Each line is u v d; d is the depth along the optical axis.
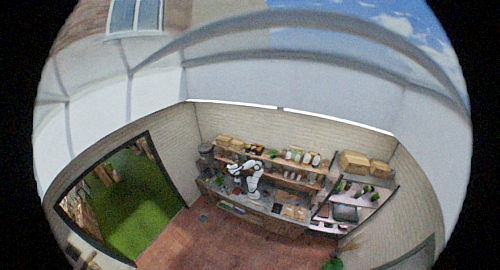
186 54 1.848
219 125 2.229
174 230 2.020
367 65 0.536
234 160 2.266
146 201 2.514
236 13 3.431
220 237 2.054
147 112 0.953
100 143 0.807
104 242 0.927
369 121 0.712
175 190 2.136
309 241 1.900
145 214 2.174
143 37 1.011
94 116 0.463
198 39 0.331
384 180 0.970
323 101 0.828
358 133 1.270
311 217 1.676
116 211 1.900
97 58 0.529
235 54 0.906
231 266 1.543
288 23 0.222
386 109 0.598
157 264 1.236
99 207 1.687
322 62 0.698
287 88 0.903
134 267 0.895
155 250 1.488
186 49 1.802
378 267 0.440
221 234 2.115
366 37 0.163
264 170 2.041
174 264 1.366
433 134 0.185
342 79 0.689
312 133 1.575
